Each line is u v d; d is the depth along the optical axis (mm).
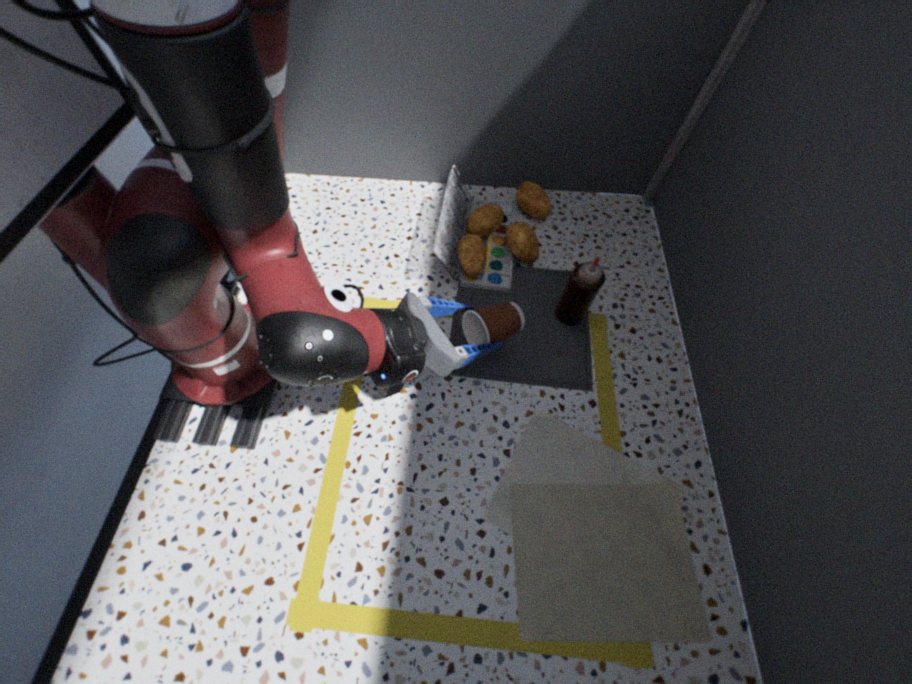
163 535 637
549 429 723
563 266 904
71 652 565
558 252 924
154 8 232
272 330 407
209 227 448
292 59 798
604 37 720
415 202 1000
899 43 435
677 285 850
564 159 943
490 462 694
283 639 573
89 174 414
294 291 430
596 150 916
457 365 584
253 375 721
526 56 758
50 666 559
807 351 520
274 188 383
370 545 632
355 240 938
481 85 811
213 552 626
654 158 921
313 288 448
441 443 710
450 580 609
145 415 1007
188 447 704
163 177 430
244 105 300
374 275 889
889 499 410
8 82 338
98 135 419
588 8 685
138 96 284
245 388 709
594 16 694
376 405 743
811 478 501
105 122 424
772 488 560
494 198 1008
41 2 353
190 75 264
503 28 721
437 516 652
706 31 699
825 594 471
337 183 1031
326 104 874
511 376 772
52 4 361
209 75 269
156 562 619
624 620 585
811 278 523
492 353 796
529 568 616
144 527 642
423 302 613
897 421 408
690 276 804
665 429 724
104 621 582
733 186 693
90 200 410
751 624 579
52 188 384
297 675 554
